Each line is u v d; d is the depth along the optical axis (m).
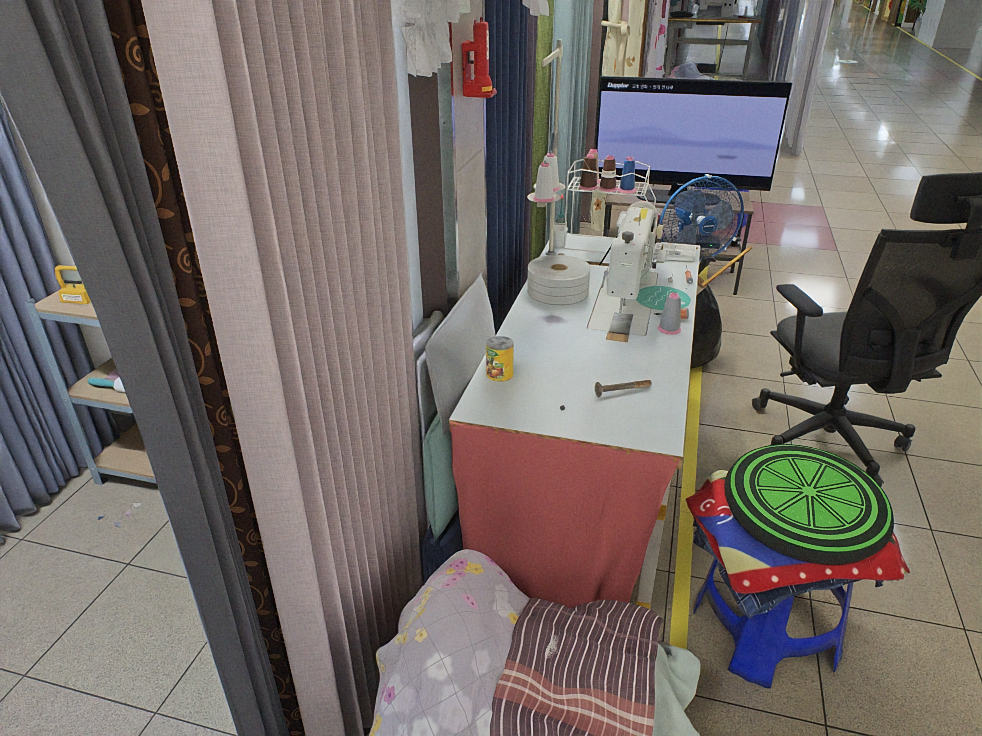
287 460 1.307
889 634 2.180
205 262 1.106
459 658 1.486
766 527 1.797
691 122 3.839
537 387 1.956
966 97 8.745
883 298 2.341
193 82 0.975
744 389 3.324
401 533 2.014
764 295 4.155
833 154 6.648
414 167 1.999
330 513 1.515
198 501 1.243
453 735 1.415
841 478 1.930
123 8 0.947
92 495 2.729
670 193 4.085
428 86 1.874
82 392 2.573
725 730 1.924
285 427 1.271
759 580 1.774
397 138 1.570
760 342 3.693
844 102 8.540
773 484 1.914
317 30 1.195
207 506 1.284
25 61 0.828
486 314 2.143
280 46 1.119
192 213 1.067
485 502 1.952
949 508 2.645
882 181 5.955
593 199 4.375
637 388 1.949
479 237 2.320
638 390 1.941
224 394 1.316
